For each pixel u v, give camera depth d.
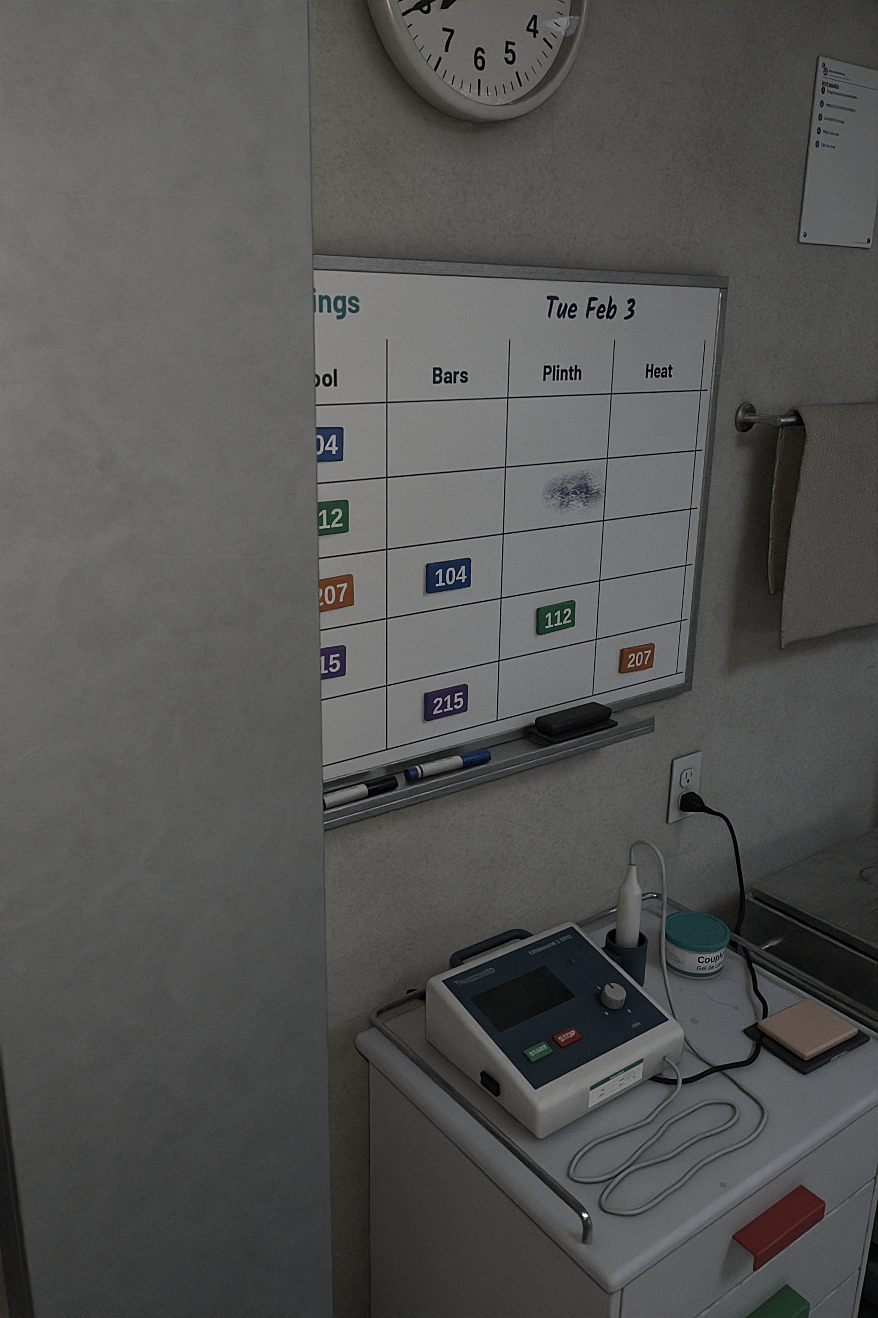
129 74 0.418
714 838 1.876
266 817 0.545
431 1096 1.287
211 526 0.487
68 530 0.449
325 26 1.094
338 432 1.192
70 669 0.464
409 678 1.352
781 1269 1.309
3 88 0.394
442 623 1.362
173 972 0.535
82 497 0.449
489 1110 1.265
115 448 0.452
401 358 1.227
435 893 1.499
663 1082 1.312
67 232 0.419
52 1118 0.514
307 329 0.491
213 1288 0.604
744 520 1.704
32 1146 0.512
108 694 0.478
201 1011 0.551
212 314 0.463
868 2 1.575
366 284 1.177
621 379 1.443
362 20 1.116
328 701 1.286
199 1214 0.584
